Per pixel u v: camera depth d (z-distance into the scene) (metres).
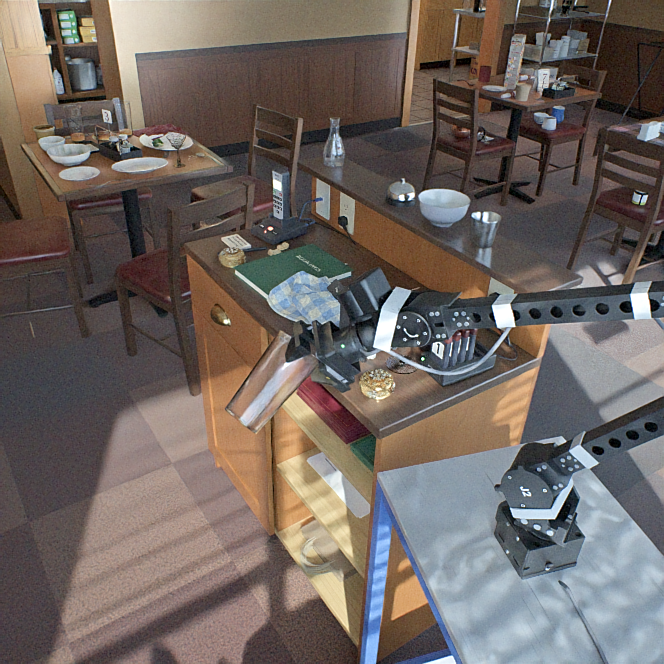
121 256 3.705
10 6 3.294
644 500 2.248
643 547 1.013
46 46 3.471
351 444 1.470
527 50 6.342
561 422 2.586
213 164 2.857
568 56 6.482
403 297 0.919
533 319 0.802
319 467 1.783
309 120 5.546
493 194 4.710
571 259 3.646
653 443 2.497
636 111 6.633
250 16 4.824
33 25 3.391
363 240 1.838
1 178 4.164
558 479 0.879
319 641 1.779
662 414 0.769
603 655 0.855
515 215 4.387
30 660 1.711
